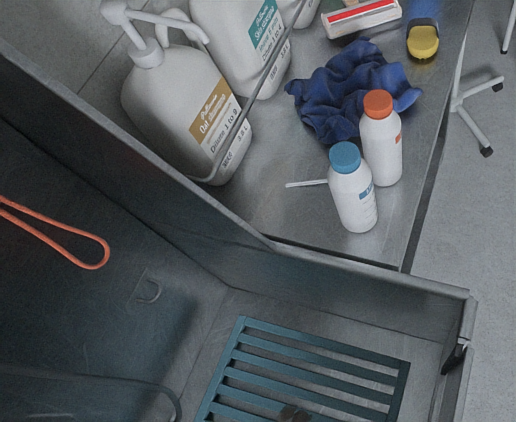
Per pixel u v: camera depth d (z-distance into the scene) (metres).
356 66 0.885
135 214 0.753
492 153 1.857
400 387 1.006
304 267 0.765
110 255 0.732
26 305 0.602
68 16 0.586
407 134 0.859
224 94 0.736
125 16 0.554
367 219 0.726
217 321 1.130
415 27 0.953
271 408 1.001
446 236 1.714
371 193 0.672
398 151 0.725
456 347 0.655
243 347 1.096
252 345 1.070
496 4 2.299
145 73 0.621
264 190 0.818
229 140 0.757
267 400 1.009
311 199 0.804
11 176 0.542
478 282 1.623
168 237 0.844
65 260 0.647
